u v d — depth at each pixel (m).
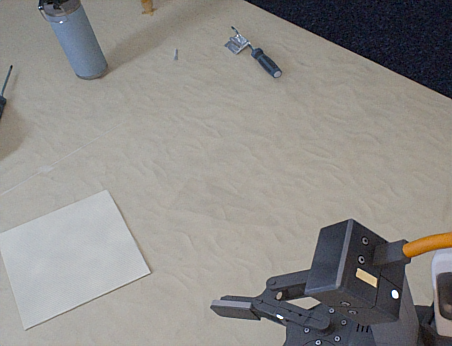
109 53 1.348
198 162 1.082
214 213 0.997
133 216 1.014
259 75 1.230
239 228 0.969
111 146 1.139
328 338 0.372
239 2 1.426
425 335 0.312
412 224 0.933
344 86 1.175
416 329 0.316
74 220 1.018
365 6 2.699
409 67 2.376
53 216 1.030
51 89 1.282
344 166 1.033
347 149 1.059
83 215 1.023
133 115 1.192
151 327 0.867
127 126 1.172
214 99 1.196
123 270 0.936
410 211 0.951
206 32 1.358
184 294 0.898
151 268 0.937
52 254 0.974
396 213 0.952
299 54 1.262
